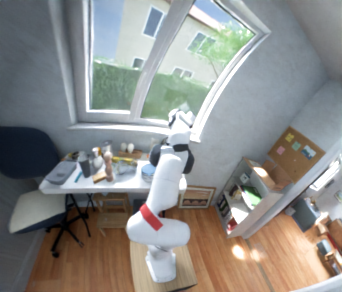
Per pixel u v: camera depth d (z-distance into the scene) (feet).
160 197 1.134
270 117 3.520
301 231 10.431
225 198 5.786
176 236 1.255
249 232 5.737
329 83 2.444
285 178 4.158
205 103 2.567
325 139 3.136
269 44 1.220
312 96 3.098
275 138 4.444
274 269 5.876
